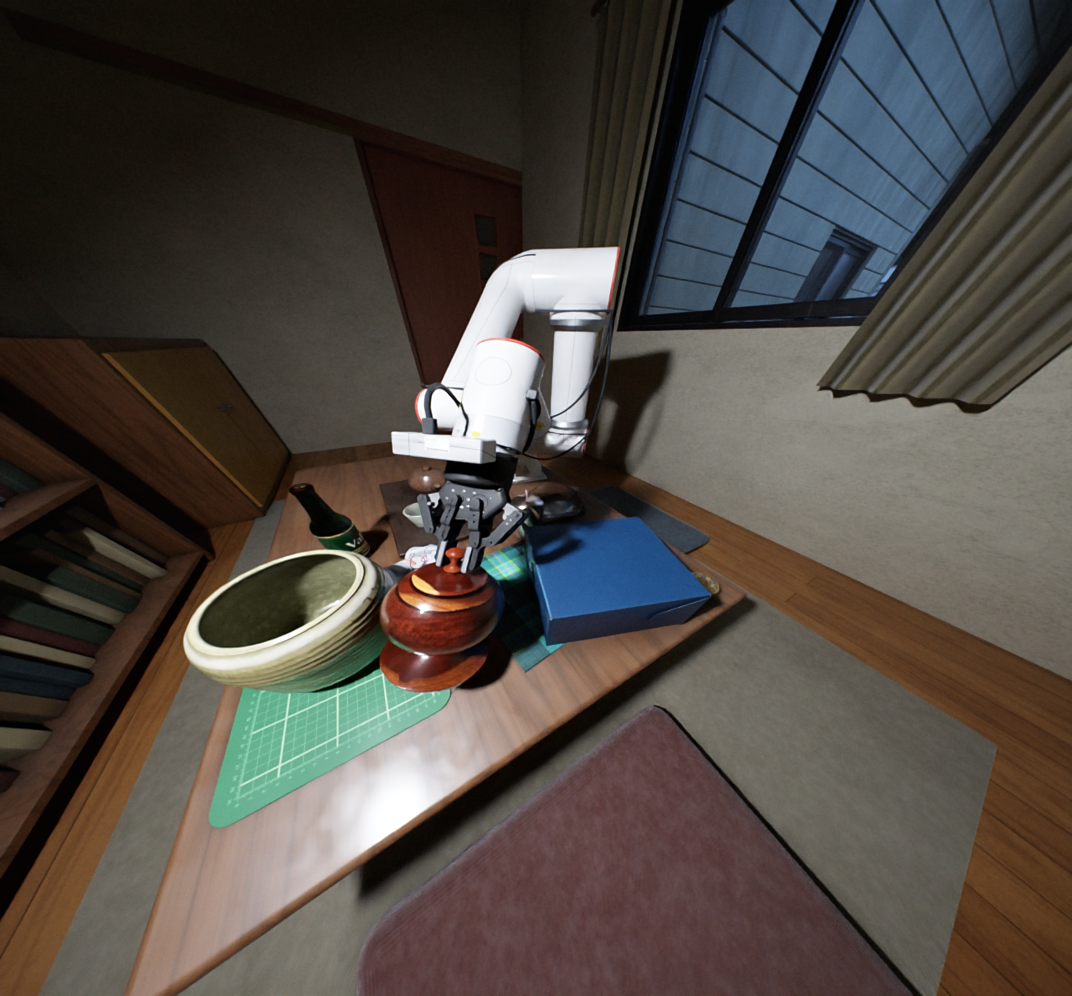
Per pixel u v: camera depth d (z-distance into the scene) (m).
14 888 0.378
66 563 0.613
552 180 1.320
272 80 1.001
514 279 0.479
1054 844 0.428
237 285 1.259
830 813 0.448
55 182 0.939
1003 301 0.523
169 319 1.231
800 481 0.937
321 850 0.231
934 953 0.345
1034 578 0.633
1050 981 0.335
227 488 1.030
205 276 1.203
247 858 0.227
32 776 0.434
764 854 0.377
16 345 0.646
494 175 1.417
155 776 0.471
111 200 1.003
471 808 0.446
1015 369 0.512
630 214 1.004
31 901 0.369
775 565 0.963
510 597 0.462
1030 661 0.680
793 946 0.320
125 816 0.432
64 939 0.344
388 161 1.261
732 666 0.650
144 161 0.986
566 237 1.374
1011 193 0.469
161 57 0.892
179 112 0.961
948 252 0.525
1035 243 0.472
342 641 0.283
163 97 0.933
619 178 0.983
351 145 1.164
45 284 1.046
